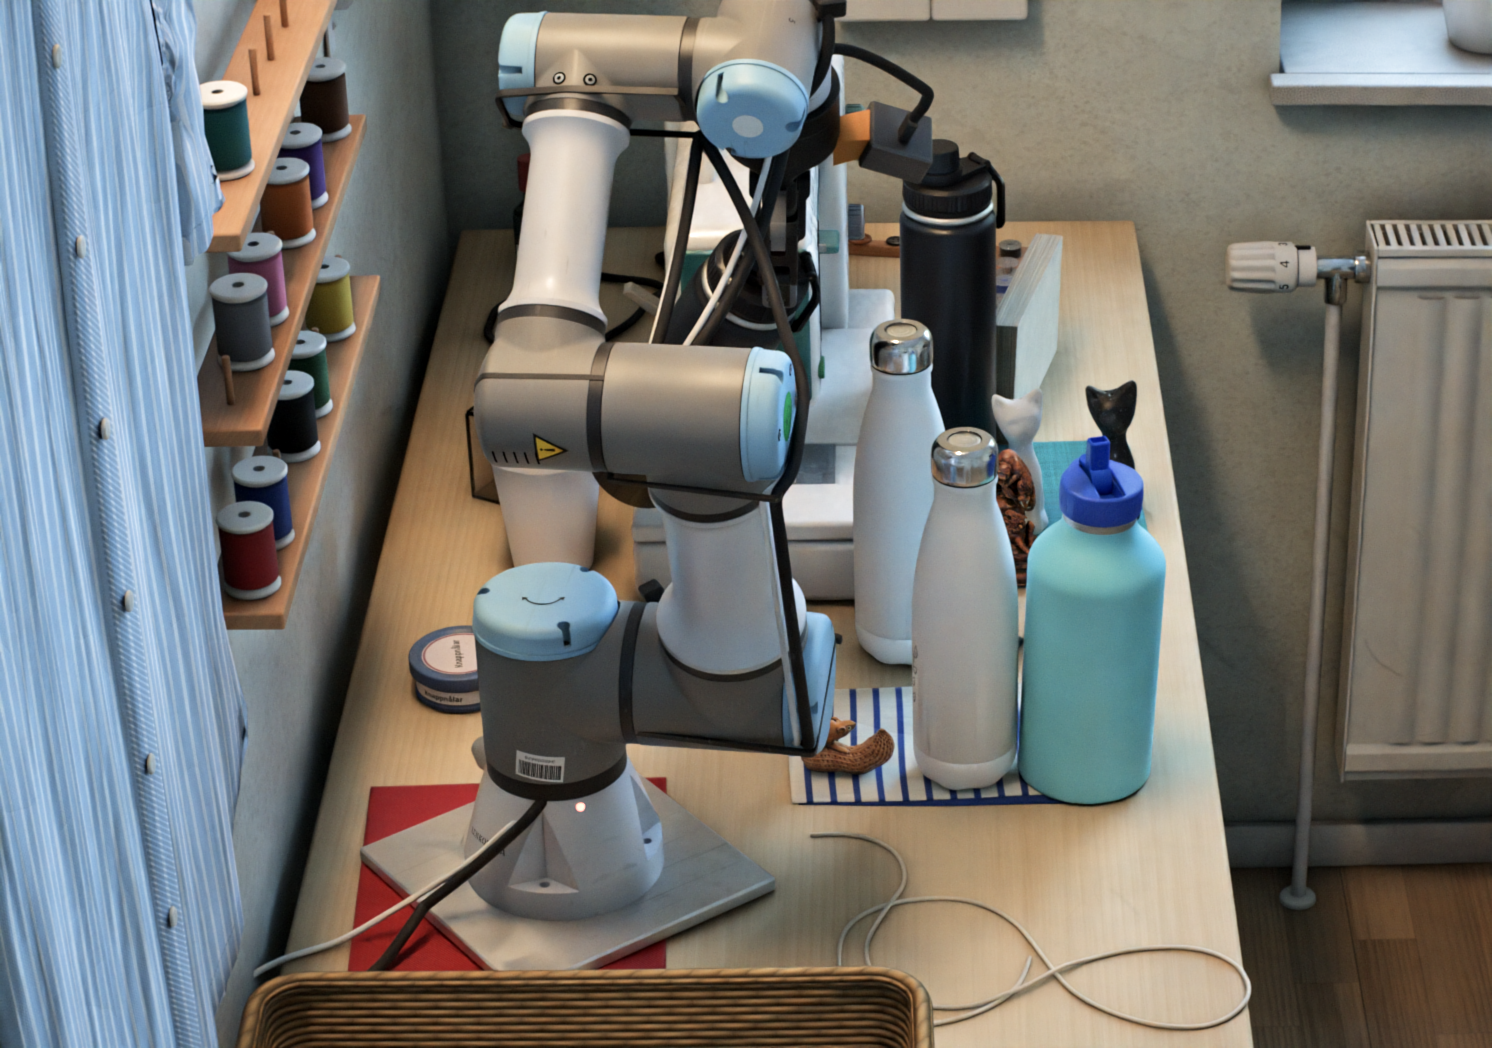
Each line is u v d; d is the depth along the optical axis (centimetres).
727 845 224.7
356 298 229.7
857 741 236.7
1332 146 307.0
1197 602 331.9
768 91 196.7
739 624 205.2
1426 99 300.9
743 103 197.3
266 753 222.5
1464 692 324.4
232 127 187.5
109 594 150.6
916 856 224.9
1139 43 302.9
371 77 269.7
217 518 194.9
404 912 221.4
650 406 192.7
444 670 241.3
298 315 201.1
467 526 264.6
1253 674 335.8
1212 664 335.4
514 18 202.4
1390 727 326.9
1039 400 256.3
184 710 167.1
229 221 184.2
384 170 276.5
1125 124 306.9
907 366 233.5
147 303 157.9
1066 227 307.2
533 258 197.8
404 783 234.5
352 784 234.5
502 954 215.3
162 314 164.5
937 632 224.3
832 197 270.2
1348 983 328.9
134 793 155.8
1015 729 230.1
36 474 139.7
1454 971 329.5
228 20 211.4
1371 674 324.4
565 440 194.1
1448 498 313.8
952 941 216.7
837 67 269.2
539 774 214.8
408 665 247.6
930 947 216.2
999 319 268.0
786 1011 193.4
